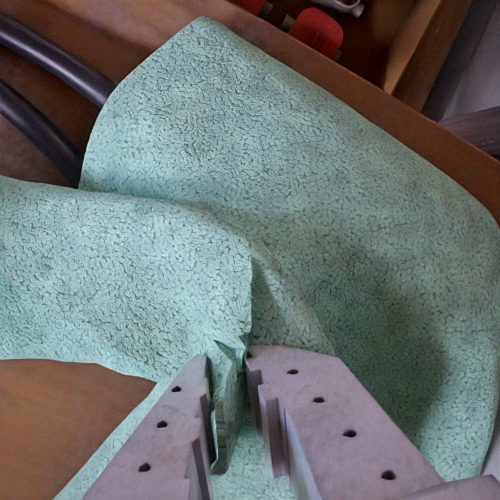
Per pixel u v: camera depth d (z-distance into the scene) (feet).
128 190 0.432
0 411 0.494
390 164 0.437
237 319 0.336
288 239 0.385
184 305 0.367
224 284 0.340
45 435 0.504
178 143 0.413
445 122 2.049
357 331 0.440
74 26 0.475
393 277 0.409
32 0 0.466
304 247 0.386
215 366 0.345
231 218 0.388
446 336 0.419
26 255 0.381
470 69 2.810
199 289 0.351
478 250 0.437
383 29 2.630
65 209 0.390
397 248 0.409
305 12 2.371
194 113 0.424
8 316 0.477
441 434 0.442
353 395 0.296
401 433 0.261
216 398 0.323
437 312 0.416
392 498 0.224
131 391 0.517
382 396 0.464
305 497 0.273
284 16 2.526
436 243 0.422
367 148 0.438
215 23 0.467
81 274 0.371
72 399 0.506
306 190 0.403
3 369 0.491
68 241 0.378
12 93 0.448
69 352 0.473
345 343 0.446
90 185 0.448
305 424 0.277
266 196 0.395
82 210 0.385
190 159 0.406
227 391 0.325
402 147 0.460
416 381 0.442
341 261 0.398
